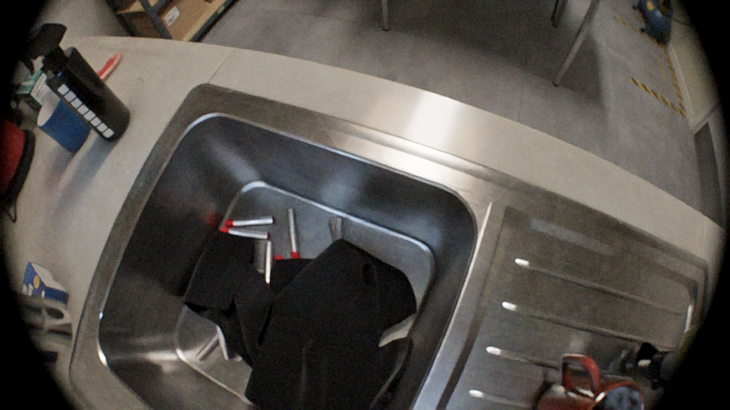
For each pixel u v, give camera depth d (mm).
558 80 1434
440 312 321
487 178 325
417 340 369
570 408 175
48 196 365
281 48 1680
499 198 317
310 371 348
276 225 503
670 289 255
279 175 483
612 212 301
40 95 426
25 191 377
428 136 352
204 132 404
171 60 443
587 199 310
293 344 398
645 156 1285
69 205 353
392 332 430
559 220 302
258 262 481
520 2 1774
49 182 376
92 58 498
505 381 250
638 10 1836
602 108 1414
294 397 363
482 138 347
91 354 264
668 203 295
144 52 466
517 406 237
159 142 373
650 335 239
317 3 1829
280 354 387
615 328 252
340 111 372
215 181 468
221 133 418
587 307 268
